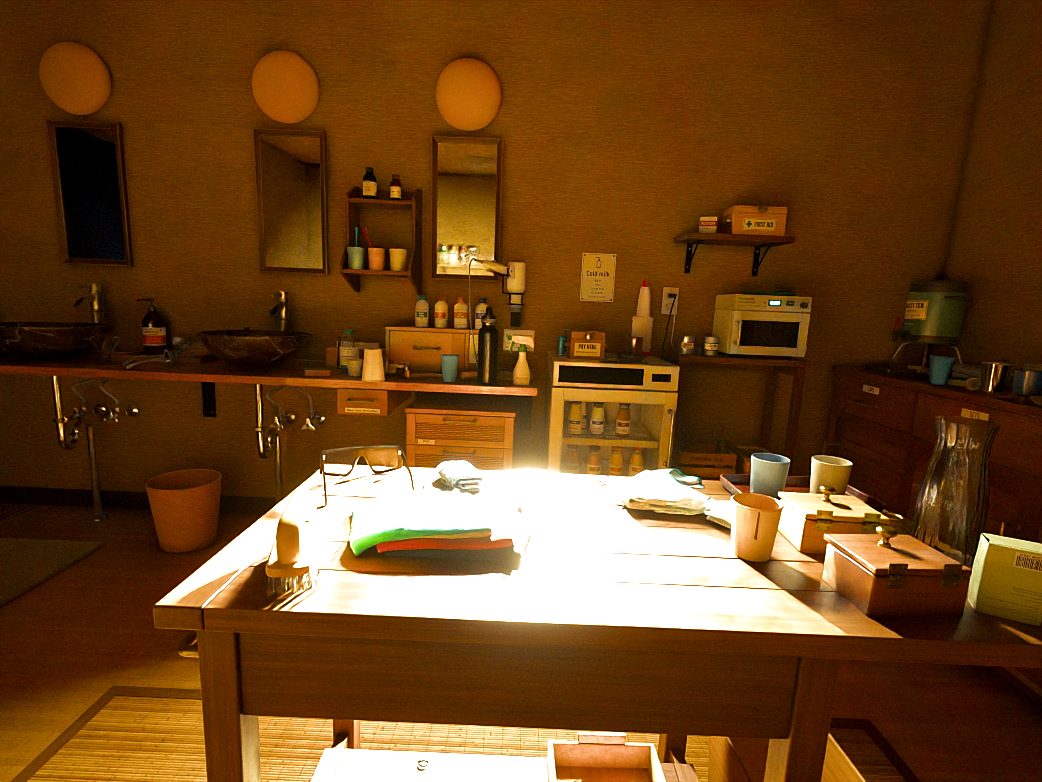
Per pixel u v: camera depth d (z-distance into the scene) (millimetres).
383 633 567
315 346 2445
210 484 2188
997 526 1581
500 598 606
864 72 2223
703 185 2307
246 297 2410
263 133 2267
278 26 2216
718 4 2185
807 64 2220
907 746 1343
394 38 2220
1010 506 1543
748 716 615
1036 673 1436
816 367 2438
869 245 2343
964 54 2208
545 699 613
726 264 2363
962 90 2231
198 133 2292
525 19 2202
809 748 614
